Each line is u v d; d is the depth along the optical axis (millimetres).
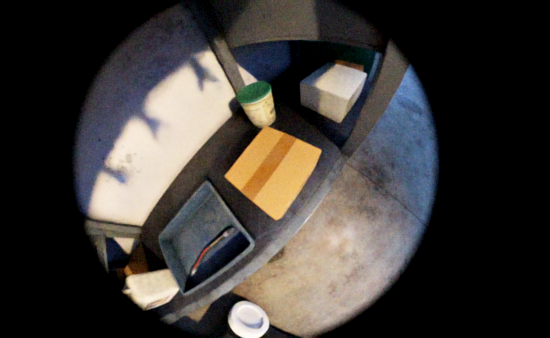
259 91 403
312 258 417
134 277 202
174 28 231
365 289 240
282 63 706
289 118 512
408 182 353
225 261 333
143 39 187
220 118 663
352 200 464
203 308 397
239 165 344
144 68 259
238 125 601
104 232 301
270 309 339
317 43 529
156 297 199
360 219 411
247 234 297
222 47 353
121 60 177
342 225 435
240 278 302
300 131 464
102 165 286
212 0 173
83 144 187
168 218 497
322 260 397
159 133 453
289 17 159
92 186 261
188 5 176
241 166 340
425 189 277
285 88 625
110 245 395
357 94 379
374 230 359
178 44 287
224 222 401
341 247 392
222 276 310
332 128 420
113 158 322
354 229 404
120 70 196
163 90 365
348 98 308
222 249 357
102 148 266
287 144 322
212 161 552
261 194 286
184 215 429
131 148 377
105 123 243
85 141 192
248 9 180
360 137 262
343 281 310
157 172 539
